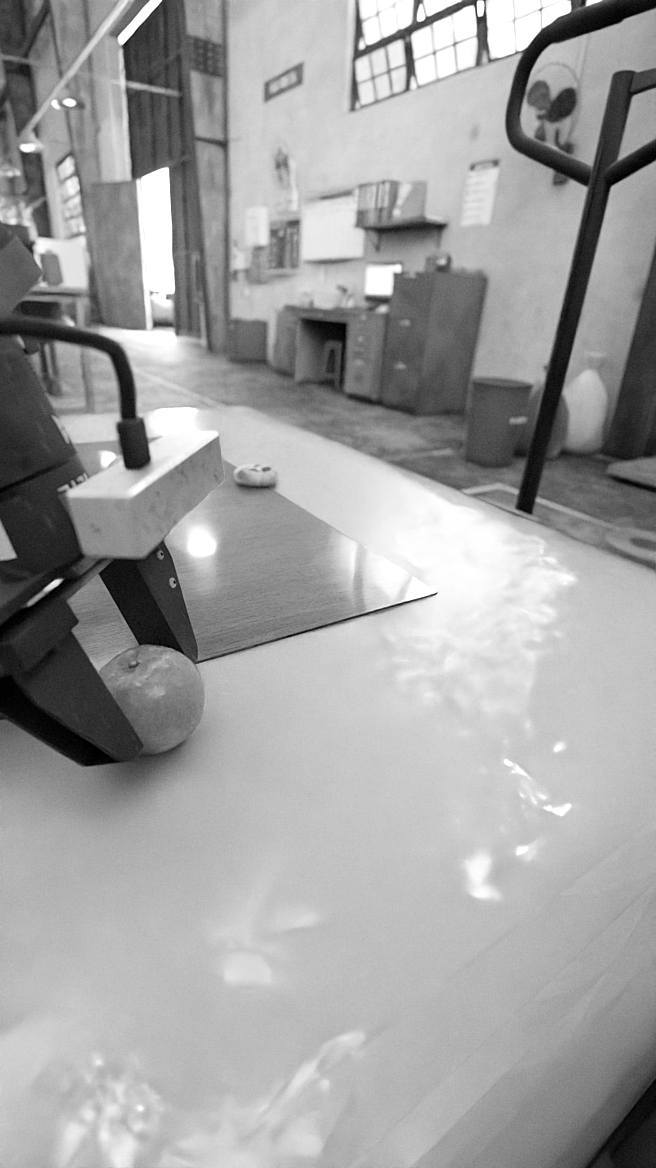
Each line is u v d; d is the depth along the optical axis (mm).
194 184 7115
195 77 6594
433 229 4599
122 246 11241
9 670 204
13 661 201
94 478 198
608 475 3152
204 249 7399
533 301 3988
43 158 15583
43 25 13001
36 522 221
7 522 218
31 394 219
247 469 706
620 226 3382
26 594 215
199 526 572
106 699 245
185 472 224
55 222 15918
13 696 225
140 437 204
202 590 450
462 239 4381
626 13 722
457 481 2843
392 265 4859
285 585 466
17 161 18881
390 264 4877
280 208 6372
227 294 7889
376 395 4751
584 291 863
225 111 6890
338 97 5186
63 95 7054
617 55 3172
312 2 5189
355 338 4735
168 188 9501
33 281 230
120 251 11318
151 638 310
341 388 5651
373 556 531
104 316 12802
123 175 10788
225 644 383
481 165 4084
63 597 225
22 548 223
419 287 4095
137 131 10124
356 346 4747
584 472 3178
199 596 441
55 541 226
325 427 3856
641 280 3353
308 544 547
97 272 12346
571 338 895
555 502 2627
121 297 11771
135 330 12003
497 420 3017
